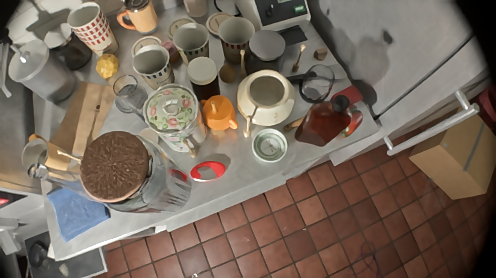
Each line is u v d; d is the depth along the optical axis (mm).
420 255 1361
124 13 659
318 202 1470
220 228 1430
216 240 1410
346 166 1536
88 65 720
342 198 1476
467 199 1455
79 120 661
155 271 1360
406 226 1417
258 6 636
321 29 753
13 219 682
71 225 566
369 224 1427
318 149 632
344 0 597
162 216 584
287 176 1318
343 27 649
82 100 681
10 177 521
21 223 756
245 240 1409
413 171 1520
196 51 619
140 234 1047
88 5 609
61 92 655
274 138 632
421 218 1429
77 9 602
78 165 623
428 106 485
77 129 653
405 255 1365
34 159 570
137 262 1373
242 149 633
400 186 1492
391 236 1402
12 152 556
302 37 683
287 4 650
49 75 589
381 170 1525
